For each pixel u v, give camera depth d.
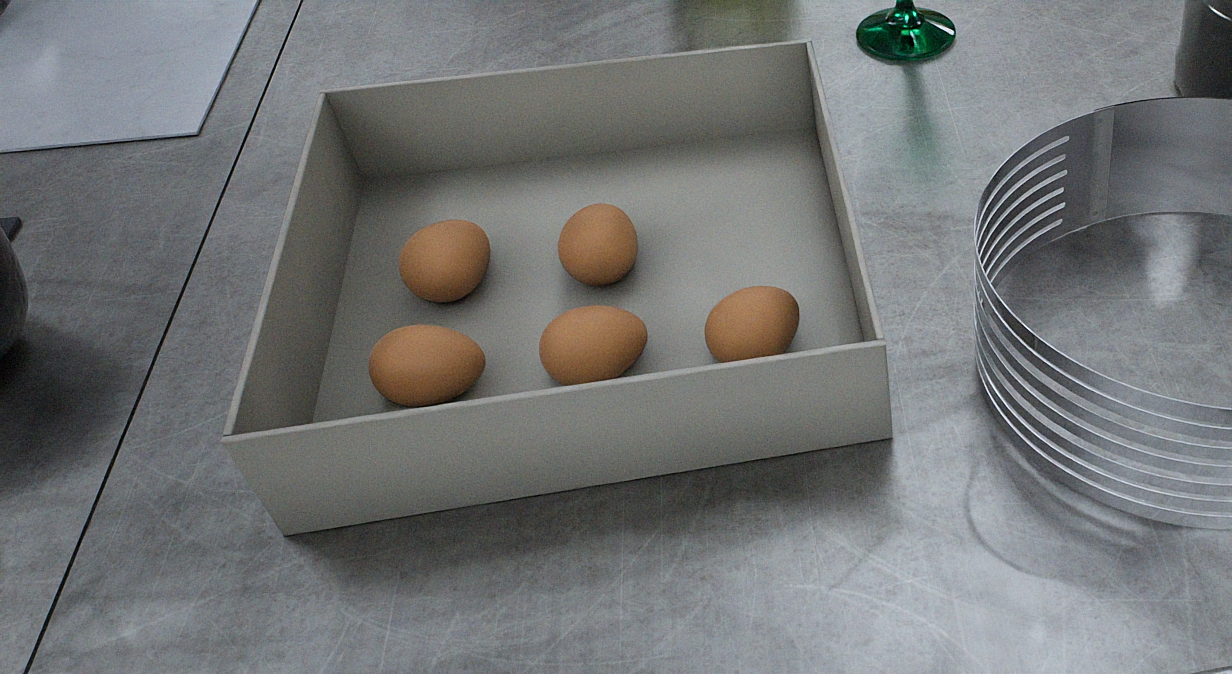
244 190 0.791
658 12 0.959
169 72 0.884
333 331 0.693
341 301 0.711
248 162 0.813
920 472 0.630
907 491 0.621
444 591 0.575
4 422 0.647
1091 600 0.576
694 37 0.933
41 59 0.894
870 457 0.637
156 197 0.785
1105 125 0.725
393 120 0.769
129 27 0.927
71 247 0.749
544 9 0.960
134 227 0.763
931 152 0.830
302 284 0.661
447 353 0.631
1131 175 0.760
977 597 0.576
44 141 0.822
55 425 0.646
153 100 0.858
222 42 0.914
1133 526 0.607
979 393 0.671
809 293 0.721
